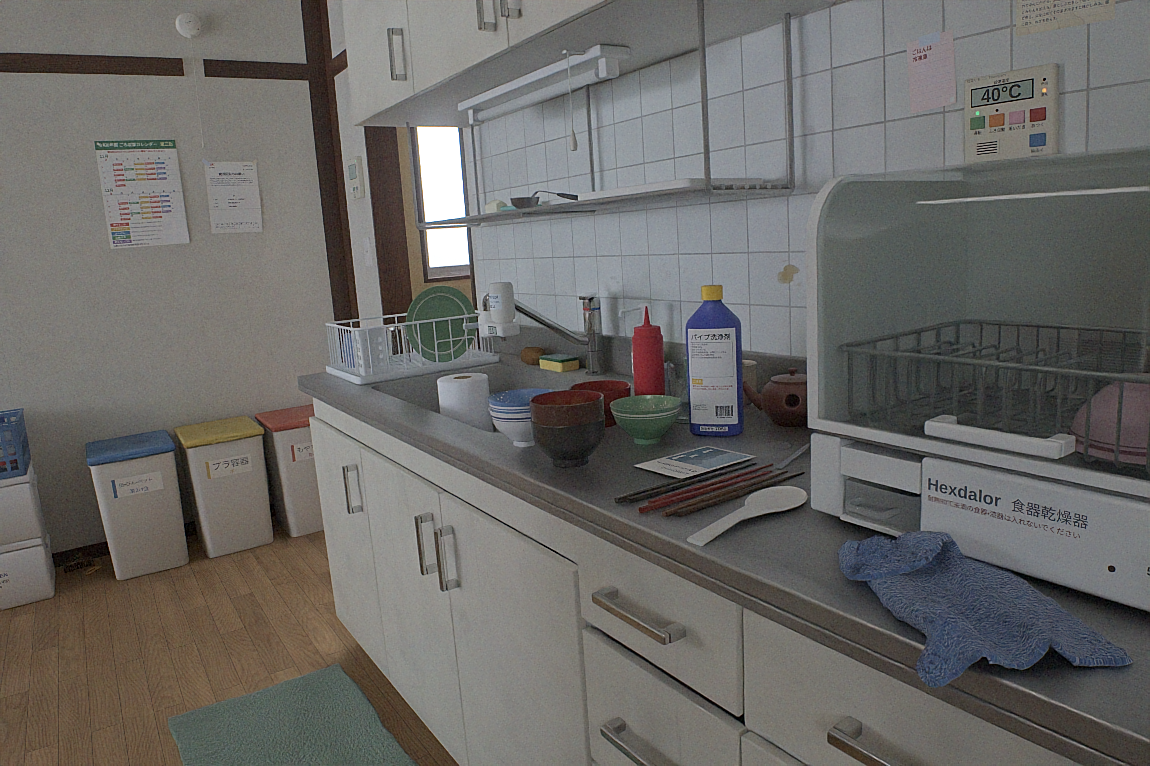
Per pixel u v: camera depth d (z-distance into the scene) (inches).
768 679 29.88
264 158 127.25
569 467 43.64
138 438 116.36
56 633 94.22
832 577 27.92
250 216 126.97
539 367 78.78
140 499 109.76
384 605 71.52
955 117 42.53
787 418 48.72
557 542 43.44
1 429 99.14
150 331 120.47
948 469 27.96
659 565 33.40
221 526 116.92
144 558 111.13
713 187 48.69
